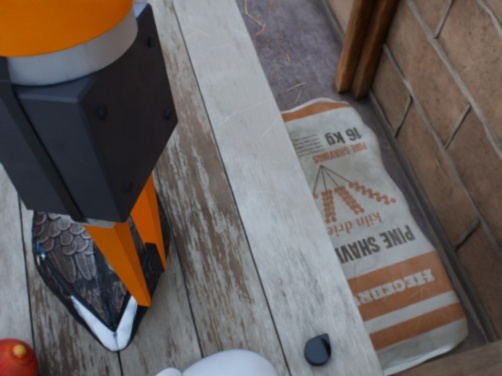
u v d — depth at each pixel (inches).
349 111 61.10
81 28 8.70
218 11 38.05
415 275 51.70
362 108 73.69
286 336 27.05
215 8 38.19
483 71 48.88
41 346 26.41
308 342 26.37
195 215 30.20
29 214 29.86
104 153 9.88
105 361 26.17
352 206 55.12
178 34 36.88
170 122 12.70
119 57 10.02
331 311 27.76
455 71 52.97
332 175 56.85
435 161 60.72
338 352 26.76
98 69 9.38
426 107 59.87
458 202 58.06
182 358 26.38
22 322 26.95
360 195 55.80
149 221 14.59
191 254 29.05
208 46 36.40
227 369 21.32
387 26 63.02
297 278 28.57
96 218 11.13
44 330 26.79
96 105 9.43
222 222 30.05
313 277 28.63
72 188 10.59
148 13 10.96
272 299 27.96
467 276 59.67
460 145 55.06
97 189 10.42
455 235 60.28
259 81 35.07
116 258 13.39
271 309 27.71
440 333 49.69
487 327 58.25
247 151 32.38
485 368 28.21
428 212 65.07
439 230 63.49
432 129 59.49
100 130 9.65
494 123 49.12
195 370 21.86
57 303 27.48
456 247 60.43
